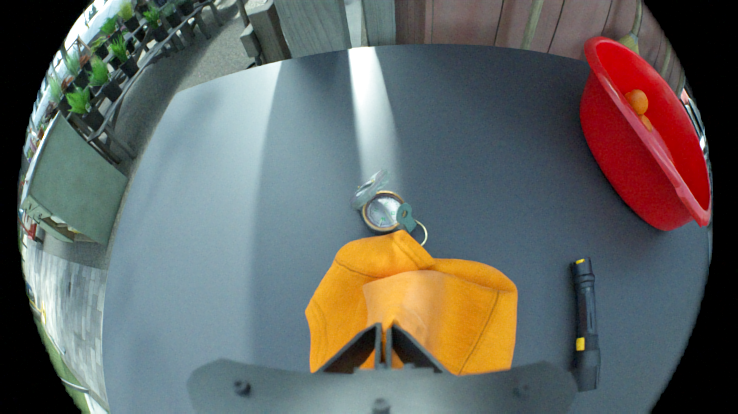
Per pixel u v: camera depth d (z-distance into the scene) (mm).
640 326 198
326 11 472
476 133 355
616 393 168
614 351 198
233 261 309
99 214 1205
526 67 421
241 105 444
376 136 369
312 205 331
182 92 517
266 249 312
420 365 107
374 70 441
